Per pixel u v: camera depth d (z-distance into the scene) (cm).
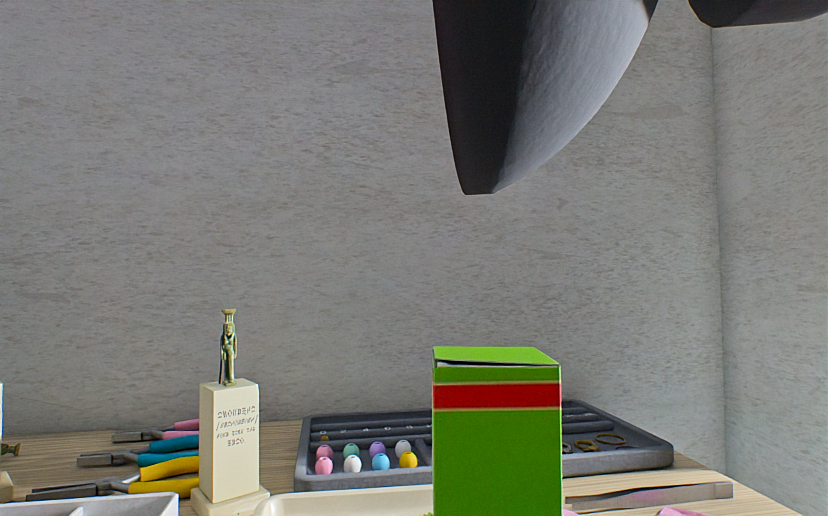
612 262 62.2
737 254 62.0
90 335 52.0
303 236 56.1
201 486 33.4
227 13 55.7
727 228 63.6
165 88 54.3
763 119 58.1
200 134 54.7
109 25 53.6
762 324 58.3
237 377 54.3
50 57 52.4
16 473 39.7
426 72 59.3
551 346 60.4
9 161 51.3
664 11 65.1
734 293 62.5
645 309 62.7
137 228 53.2
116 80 53.4
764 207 58.0
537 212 60.9
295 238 55.9
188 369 53.4
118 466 41.1
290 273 55.7
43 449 45.4
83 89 52.8
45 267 51.5
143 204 53.4
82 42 53.0
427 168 58.8
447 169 59.2
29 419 50.6
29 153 51.7
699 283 64.2
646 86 64.1
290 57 56.7
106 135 53.0
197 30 55.1
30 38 52.2
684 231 64.1
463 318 58.7
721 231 64.6
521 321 59.9
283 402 54.9
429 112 59.1
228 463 32.3
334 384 56.0
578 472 37.8
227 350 33.8
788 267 54.9
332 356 56.0
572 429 46.5
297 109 56.6
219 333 54.1
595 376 61.2
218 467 31.9
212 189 54.6
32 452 44.6
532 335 60.1
